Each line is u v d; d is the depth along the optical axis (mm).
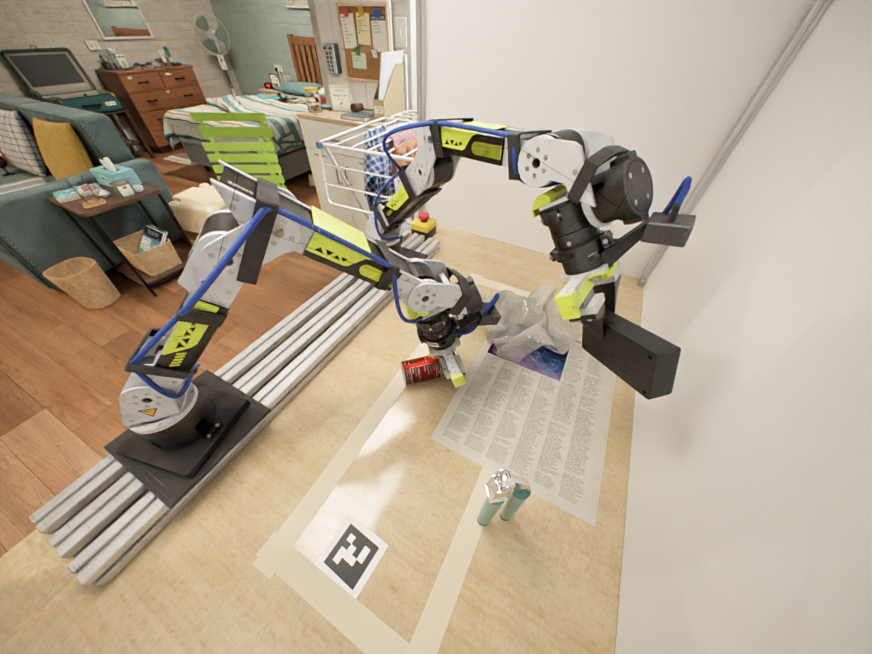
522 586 419
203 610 398
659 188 765
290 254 2311
